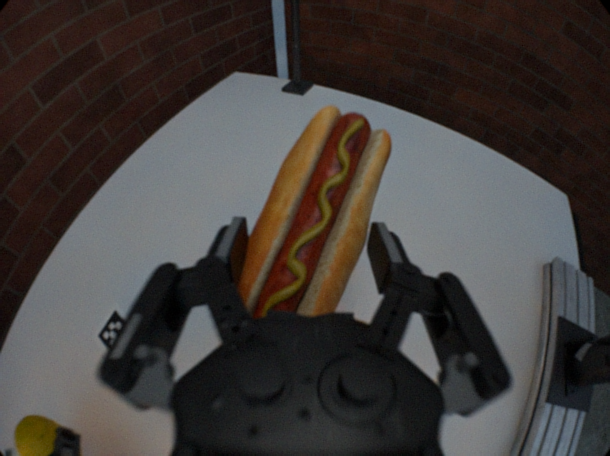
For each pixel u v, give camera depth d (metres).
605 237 0.797
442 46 0.760
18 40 0.180
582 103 0.520
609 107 0.424
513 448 0.169
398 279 0.096
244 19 0.767
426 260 0.323
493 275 0.306
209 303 0.077
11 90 0.227
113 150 0.585
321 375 0.064
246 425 0.050
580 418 0.138
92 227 0.361
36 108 0.310
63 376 0.225
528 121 0.769
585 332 0.198
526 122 0.780
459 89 0.874
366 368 0.058
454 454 0.188
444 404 0.055
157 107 0.664
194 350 0.267
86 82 0.404
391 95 1.090
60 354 0.242
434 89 0.944
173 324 0.094
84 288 0.302
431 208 0.368
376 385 0.053
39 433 0.099
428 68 0.877
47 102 0.331
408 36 0.801
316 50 1.062
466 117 0.960
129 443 0.193
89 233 0.355
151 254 0.334
